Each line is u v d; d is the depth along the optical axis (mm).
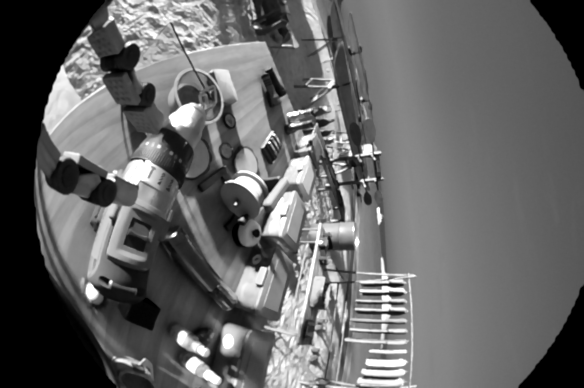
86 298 83
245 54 541
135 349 130
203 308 309
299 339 1181
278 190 362
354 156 3276
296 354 1815
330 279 3567
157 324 199
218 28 1171
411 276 2669
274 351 1446
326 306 1579
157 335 188
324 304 1576
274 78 679
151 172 107
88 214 134
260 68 637
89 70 288
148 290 209
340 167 5951
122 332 125
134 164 100
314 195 3212
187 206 328
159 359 164
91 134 138
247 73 556
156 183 109
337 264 4240
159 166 113
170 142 125
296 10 3413
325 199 3845
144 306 162
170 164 122
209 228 377
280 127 769
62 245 72
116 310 136
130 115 60
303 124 782
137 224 90
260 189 407
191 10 838
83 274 100
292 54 2893
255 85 602
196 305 295
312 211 3028
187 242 275
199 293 312
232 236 442
